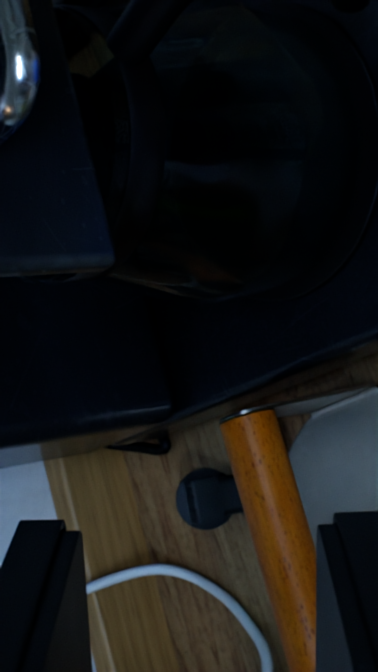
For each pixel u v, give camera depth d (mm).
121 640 628
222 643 614
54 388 507
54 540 123
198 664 631
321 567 126
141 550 655
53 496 647
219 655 616
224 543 605
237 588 600
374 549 118
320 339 478
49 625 106
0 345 496
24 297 512
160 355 551
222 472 601
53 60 320
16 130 305
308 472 550
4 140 287
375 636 99
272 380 506
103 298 539
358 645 100
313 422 544
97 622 625
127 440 593
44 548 121
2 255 290
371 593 108
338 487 535
